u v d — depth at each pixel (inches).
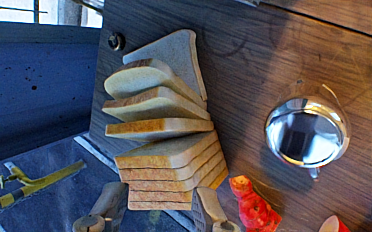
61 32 21.74
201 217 4.35
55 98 24.33
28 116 22.79
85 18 67.77
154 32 13.42
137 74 10.85
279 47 10.22
